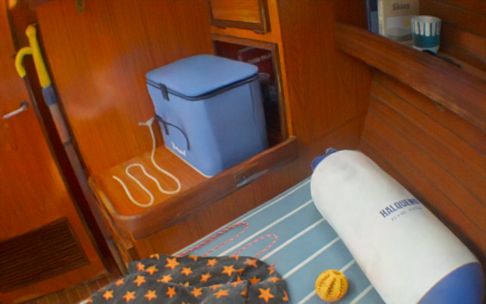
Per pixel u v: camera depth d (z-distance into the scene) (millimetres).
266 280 840
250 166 1068
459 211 890
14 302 1700
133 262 1001
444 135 957
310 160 1240
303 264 910
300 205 1108
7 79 1319
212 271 921
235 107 1023
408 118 1113
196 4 1220
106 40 1091
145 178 1152
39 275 1819
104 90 1143
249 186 1121
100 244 1995
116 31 1099
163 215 957
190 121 1001
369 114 1325
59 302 1758
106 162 1227
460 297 556
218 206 1078
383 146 1236
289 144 1132
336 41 1128
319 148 1246
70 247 1747
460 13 837
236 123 1045
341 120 1265
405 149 1129
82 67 1076
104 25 1070
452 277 577
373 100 1298
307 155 1223
